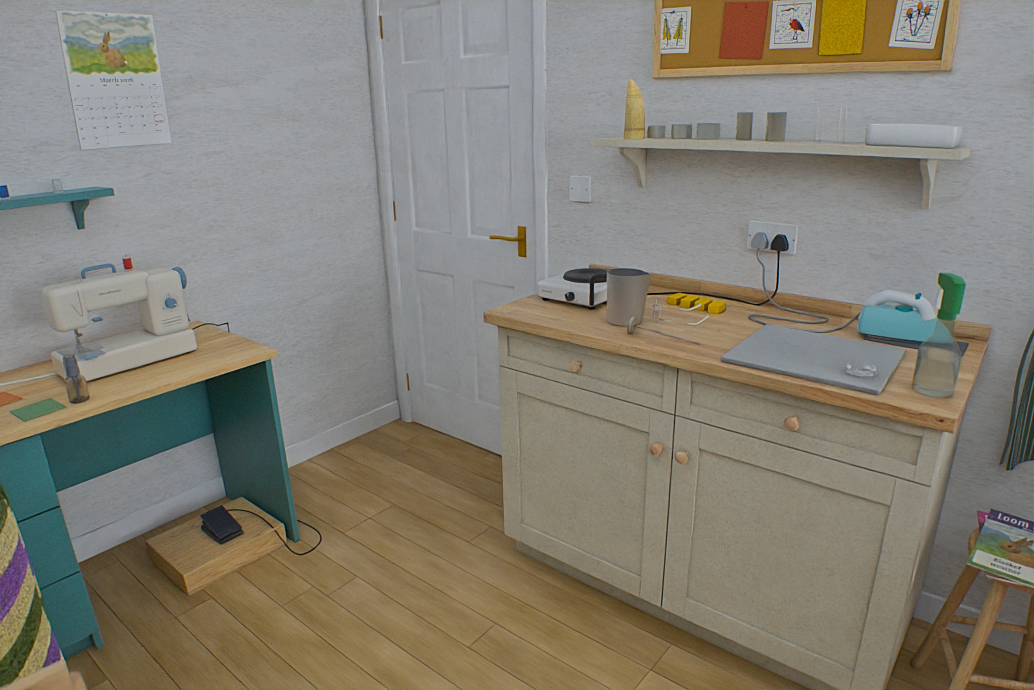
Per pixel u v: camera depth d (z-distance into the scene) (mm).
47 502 1730
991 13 1493
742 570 1730
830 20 1705
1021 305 1617
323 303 2945
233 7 2373
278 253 2725
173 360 2103
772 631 1720
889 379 1454
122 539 2428
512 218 2602
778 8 1779
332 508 2646
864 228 1809
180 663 1880
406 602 2126
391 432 3270
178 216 2381
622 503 1930
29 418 1694
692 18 1936
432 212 2877
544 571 2260
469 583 2210
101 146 2132
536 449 2094
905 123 1675
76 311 1892
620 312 1836
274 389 2240
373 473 2901
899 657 1842
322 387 3030
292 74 2610
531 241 2571
